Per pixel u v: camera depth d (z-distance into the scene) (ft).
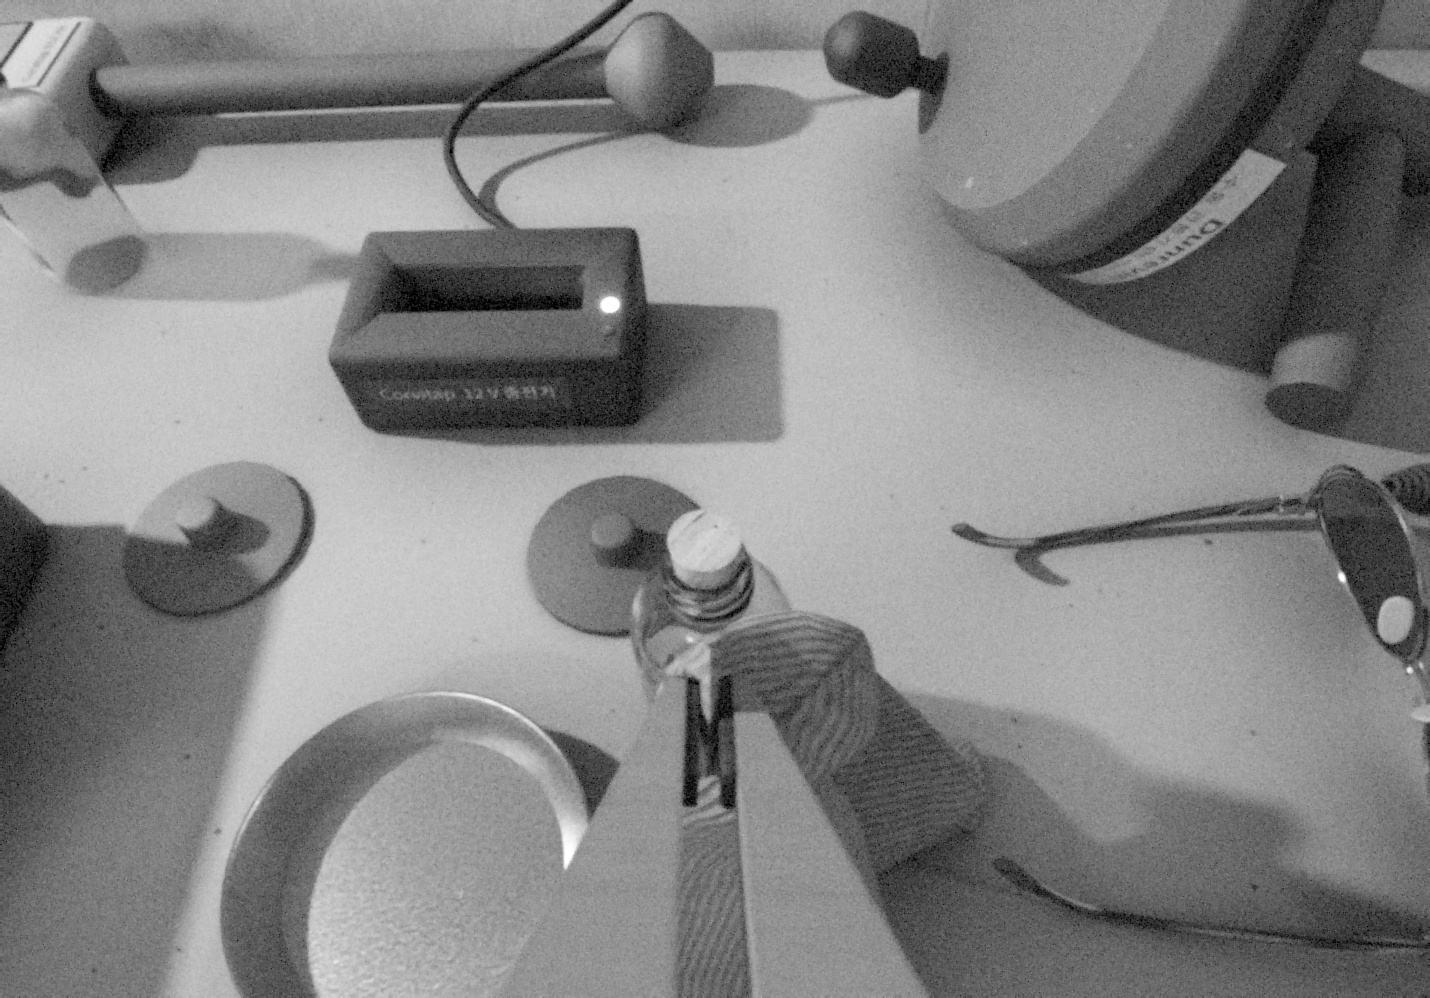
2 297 1.260
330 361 1.022
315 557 1.033
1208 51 0.821
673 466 1.093
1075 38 0.924
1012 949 0.812
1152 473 1.079
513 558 1.029
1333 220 1.113
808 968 0.274
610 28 1.591
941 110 1.171
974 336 1.196
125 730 0.928
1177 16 0.822
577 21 1.580
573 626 0.978
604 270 1.081
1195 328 1.200
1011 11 1.030
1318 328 1.057
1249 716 0.922
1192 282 1.245
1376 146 1.129
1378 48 1.615
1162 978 0.797
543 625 0.985
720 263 1.273
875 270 1.262
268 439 1.122
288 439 1.122
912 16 1.574
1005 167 1.022
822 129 1.429
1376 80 1.133
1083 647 0.964
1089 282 1.134
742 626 0.518
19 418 1.145
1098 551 1.025
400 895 0.836
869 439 1.110
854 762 0.747
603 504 1.050
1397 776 0.887
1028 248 1.047
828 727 0.512
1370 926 0.816
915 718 0.754
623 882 0.311
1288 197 1.336
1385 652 0.956
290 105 1.377
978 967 0.804
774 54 1.538
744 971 0.313
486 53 1.353
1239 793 0.881
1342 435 1.106
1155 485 1.070
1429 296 1.228
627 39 1.317
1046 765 0.899
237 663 0.966
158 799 0.890
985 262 1.269
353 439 1.120
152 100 1.361
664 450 1.105
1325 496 0.994
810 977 0.270
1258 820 0.867
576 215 1.330
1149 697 0.934
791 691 0.513
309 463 1.102
